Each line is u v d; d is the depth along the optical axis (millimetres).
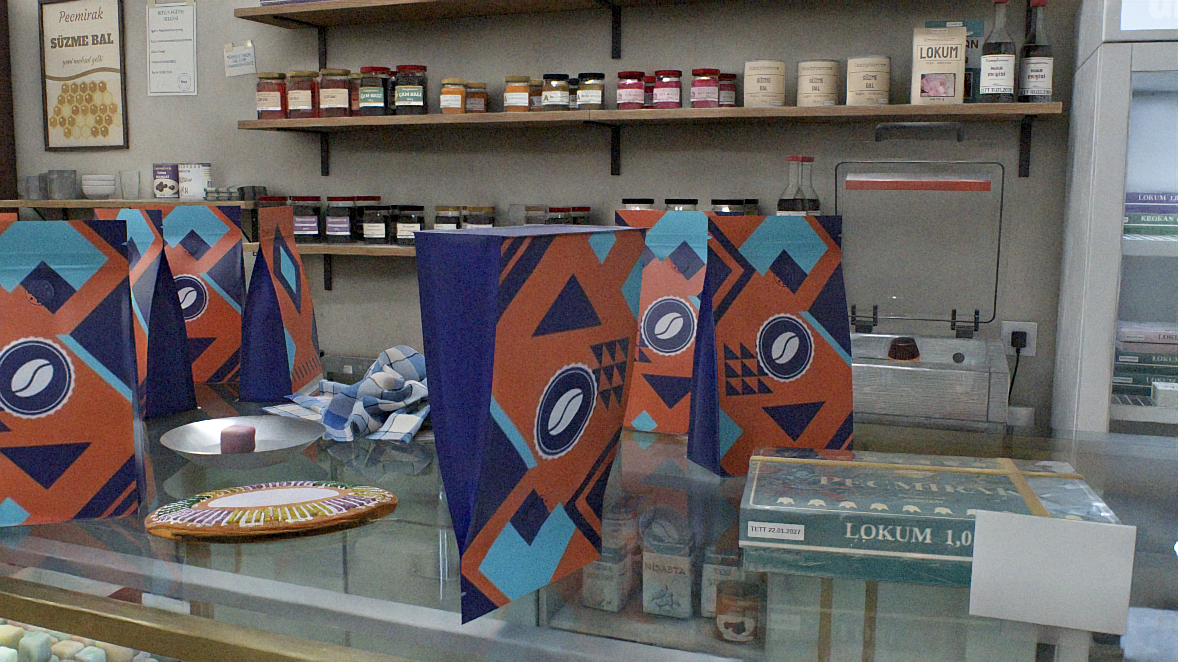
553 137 2913
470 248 552
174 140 3395
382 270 3169
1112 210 1850
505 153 2972
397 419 1024
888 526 647
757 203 2651
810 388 925
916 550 645
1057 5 2411
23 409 755
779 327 916
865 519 650
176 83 3358
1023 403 2554
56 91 3552
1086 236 1942
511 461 588
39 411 759
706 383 912
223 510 750
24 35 3579
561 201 2929
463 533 588
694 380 936
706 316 914
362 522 757
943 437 1113
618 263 632
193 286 1303
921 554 645
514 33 2915
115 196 3517
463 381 568
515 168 2967
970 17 2484
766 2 2654
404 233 2856
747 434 903
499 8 2807
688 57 2746
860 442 1092
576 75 2865
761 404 907
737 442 900
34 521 760
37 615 645
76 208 3589
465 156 3019
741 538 669
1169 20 1779
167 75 3368
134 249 1132
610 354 643
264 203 3170
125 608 632
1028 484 713
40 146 3615
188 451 946
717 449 900
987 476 736
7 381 753
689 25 2734
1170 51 1783
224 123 3313
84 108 3515
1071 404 2047
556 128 2906
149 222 1112
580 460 649
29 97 3606
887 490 703
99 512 774
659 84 2556
